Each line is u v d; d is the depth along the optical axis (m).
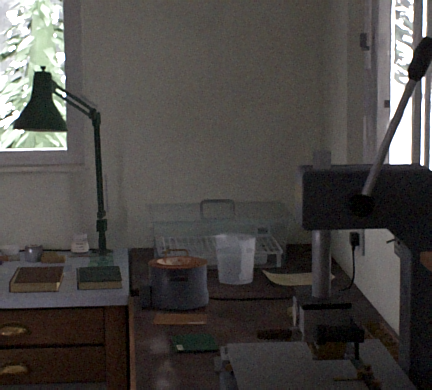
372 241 3.293
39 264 3.853
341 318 2.311
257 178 4.101
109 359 3.489
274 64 4.046
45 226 4.072
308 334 2.311
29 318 3.453
